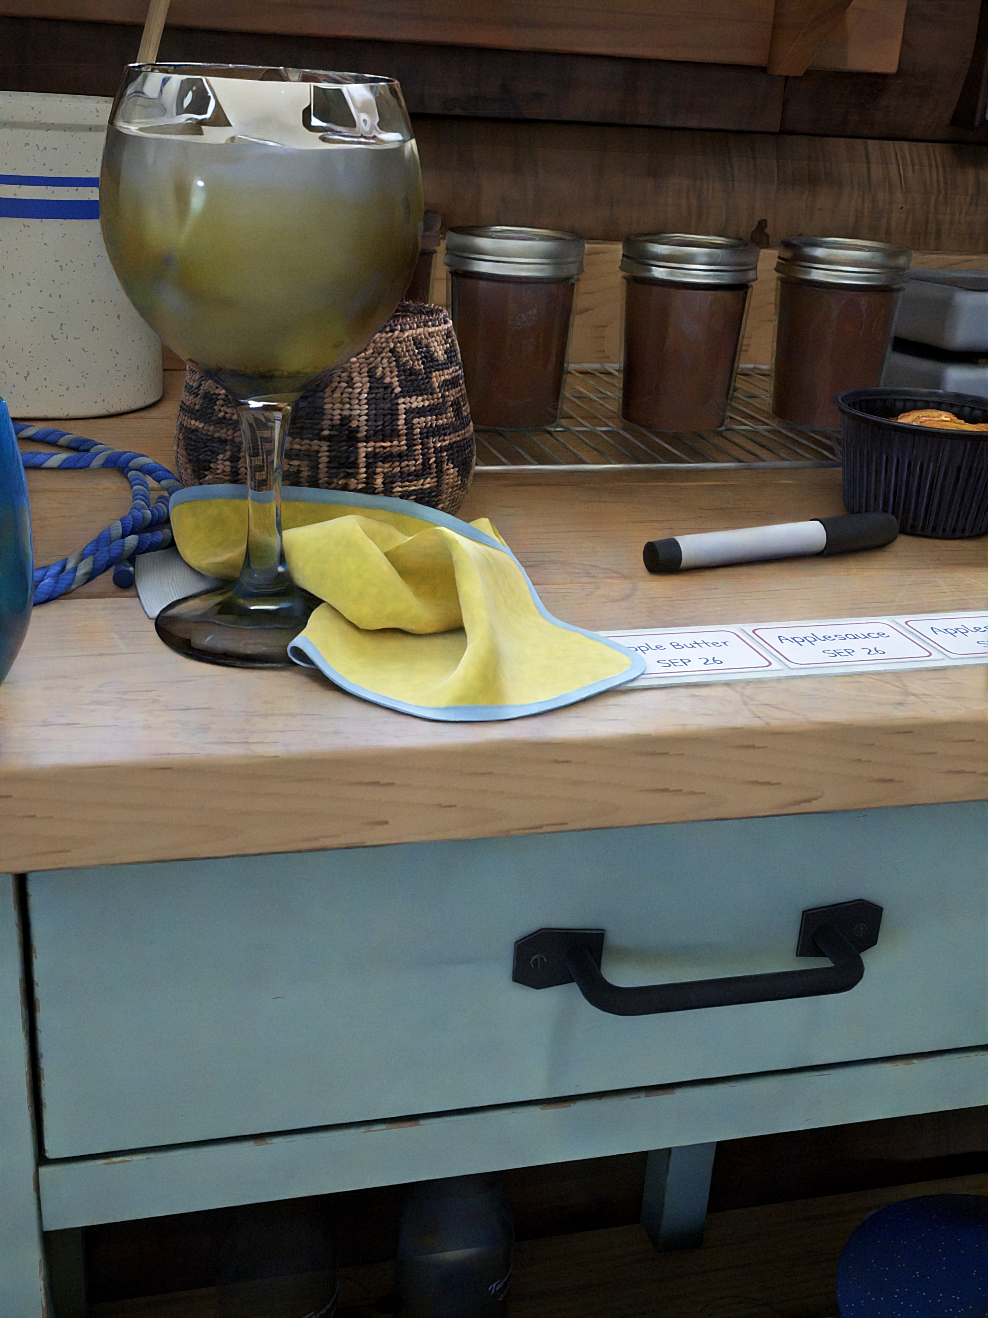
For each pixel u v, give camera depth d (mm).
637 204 1052
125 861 453
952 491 697
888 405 765
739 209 1072
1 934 484
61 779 437
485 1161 574
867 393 761
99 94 945
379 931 522
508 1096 565
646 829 535
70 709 474
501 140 1023
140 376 852
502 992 546
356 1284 1266
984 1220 1106
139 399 856
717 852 547
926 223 1114
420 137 1008
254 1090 534
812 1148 1457
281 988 521
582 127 1041
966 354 948
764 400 926
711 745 491
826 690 526
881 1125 1478
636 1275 1294
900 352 975
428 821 474
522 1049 558
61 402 823
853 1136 1469
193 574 598
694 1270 1303
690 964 563
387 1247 1354
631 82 1027
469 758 470
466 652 493
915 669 549
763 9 1002
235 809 455
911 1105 621
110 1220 540
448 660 520
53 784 437
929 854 573
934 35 1059
